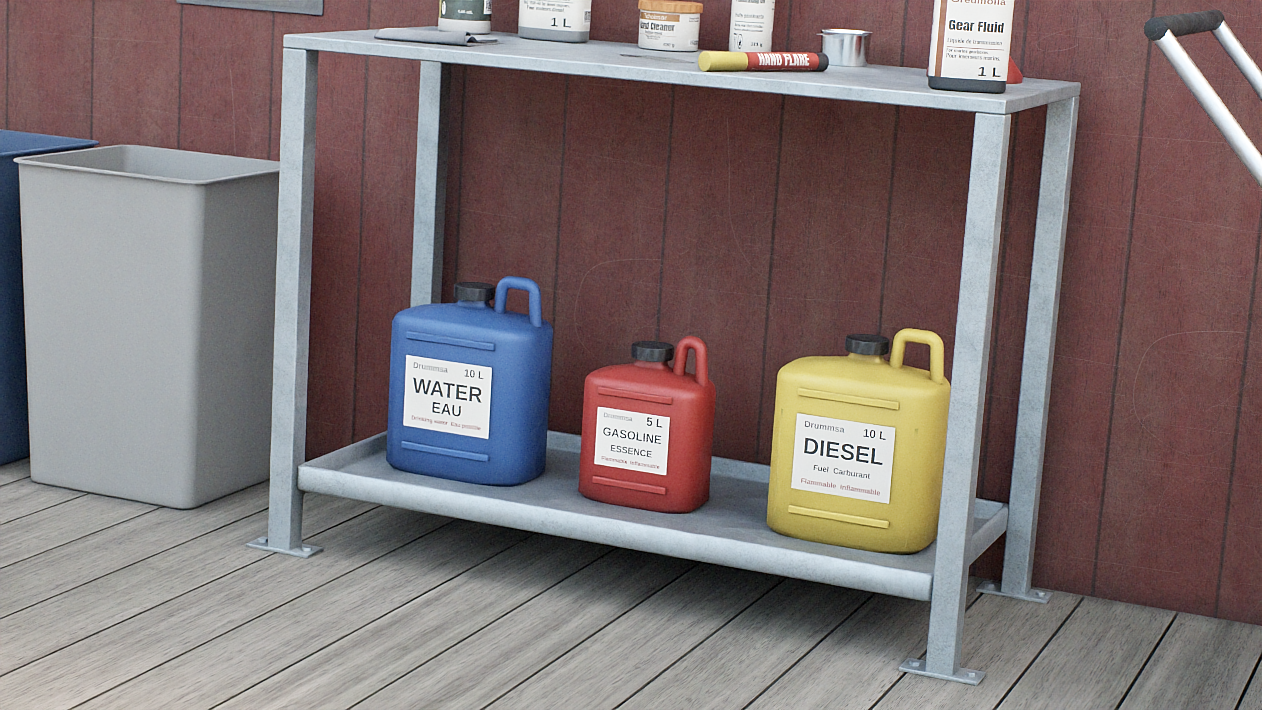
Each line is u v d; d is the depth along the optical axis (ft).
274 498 11.490
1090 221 11.324
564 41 11.718
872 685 10.074
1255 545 11.253
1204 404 11.244
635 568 11.624
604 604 10.997
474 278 12.734
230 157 12.843
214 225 11.925
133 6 13.339
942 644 10.205
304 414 11.468
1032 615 11.243
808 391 10.827
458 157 12.655
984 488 11.756
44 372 12.347
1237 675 10.519
